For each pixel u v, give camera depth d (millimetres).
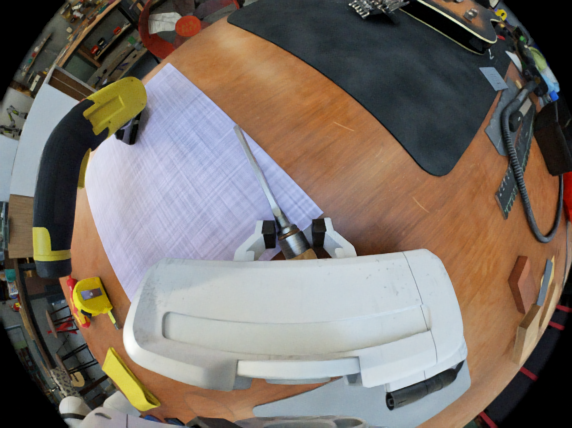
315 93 169
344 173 160
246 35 189
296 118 169
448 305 68
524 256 106
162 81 199
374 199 155
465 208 140
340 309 79
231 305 84
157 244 178
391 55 159
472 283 132
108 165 202
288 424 55
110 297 188
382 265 96
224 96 182
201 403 159
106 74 1113
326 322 77
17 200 247
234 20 194
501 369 92
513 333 101
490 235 132
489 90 134
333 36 170
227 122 177
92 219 202
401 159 154
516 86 120
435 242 144
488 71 133
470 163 142
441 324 61
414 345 58
